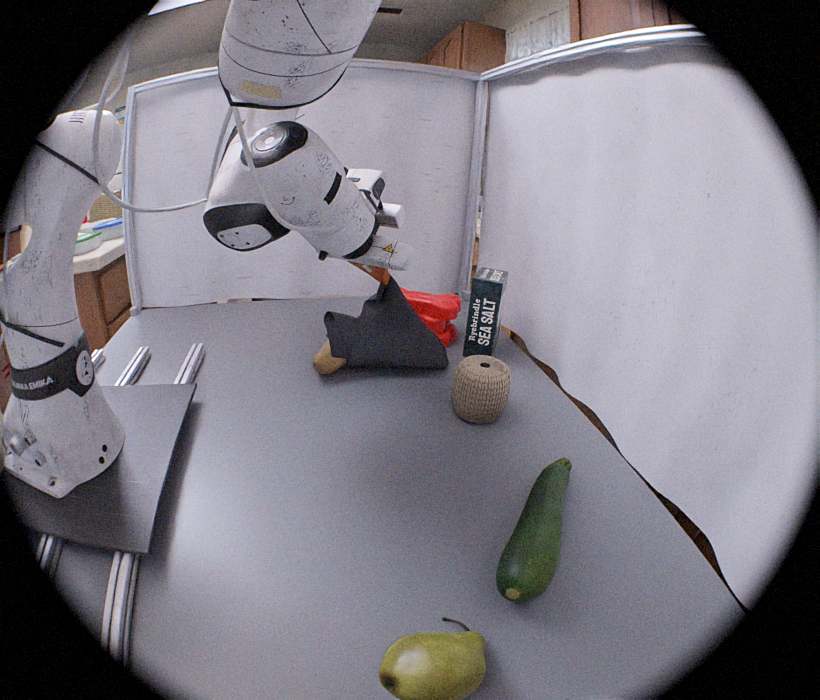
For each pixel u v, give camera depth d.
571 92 0.493
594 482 0.416
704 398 0.333
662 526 0.341
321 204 0.383
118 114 2.267
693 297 0.345
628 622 0.239
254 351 0.650
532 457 0.458
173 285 0.794
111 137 0.246
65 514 0.244
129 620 0.193
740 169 0.247
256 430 0.467
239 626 0.232
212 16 1.748
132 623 0.194
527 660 0.222
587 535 0.344
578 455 0.461
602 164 0.465
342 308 0.849
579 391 0.576
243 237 0.405
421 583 0.298
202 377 0.561
